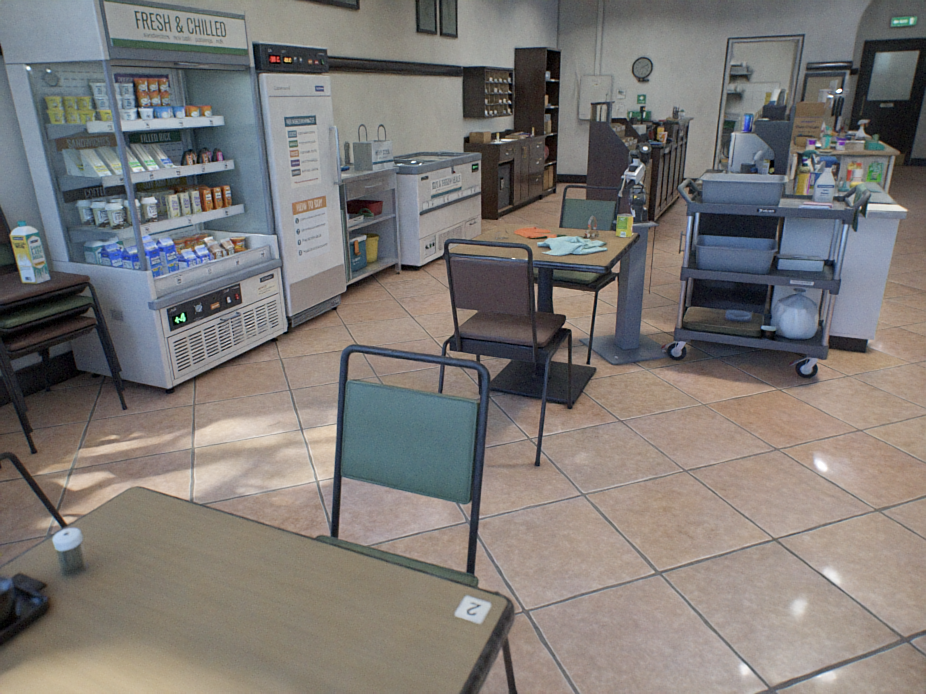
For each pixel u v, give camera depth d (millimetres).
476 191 6341
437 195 5604
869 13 11906
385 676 803
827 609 1874
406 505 2374
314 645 850
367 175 4793
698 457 2657
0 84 3031
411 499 2409
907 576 1997
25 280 2757
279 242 3872
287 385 3382
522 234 3290
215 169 3621
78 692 790
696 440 2786
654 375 3431
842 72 8637
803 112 6614
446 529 2240
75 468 2655
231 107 3705
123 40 2802
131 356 3271
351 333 4112
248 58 3469
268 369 3585
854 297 3602
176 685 796
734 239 3612
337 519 1483
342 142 5477
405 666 816
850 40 8745
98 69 3291
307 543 1044
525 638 1787
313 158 4023
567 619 1849
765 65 12802
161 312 3138
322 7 5026
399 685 790
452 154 6380
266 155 3732
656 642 1769
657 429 2882
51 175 3113
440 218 5713
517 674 1678
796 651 1736
